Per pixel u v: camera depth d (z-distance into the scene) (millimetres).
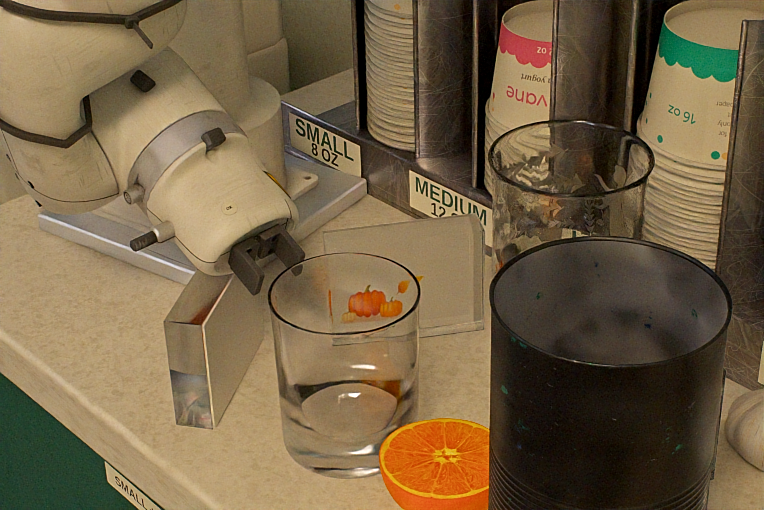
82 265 1030
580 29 980
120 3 771
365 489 814
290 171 1103
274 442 852
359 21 1171
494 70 1064
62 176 833
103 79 800
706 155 920
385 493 811
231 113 1017
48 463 1051
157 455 846
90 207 871
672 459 601
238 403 886
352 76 1298
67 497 1048
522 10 1074
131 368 920
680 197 940
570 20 976
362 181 1097
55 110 792
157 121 848
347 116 1219
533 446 607
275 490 815
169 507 852
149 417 876
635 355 681
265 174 864
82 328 961
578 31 981
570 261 658
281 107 1153
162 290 999
